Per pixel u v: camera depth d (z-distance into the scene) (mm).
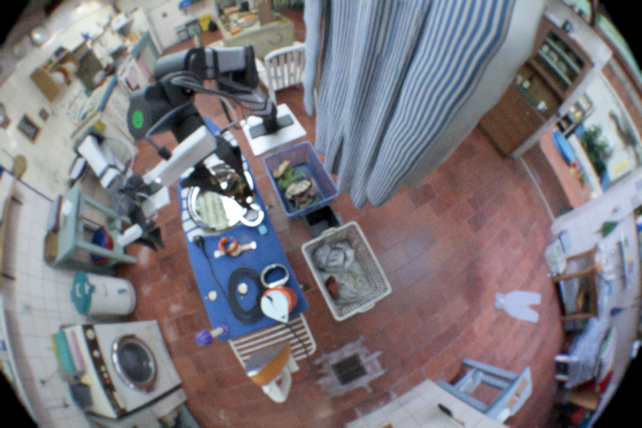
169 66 199
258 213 694
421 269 1457
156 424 487
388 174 383
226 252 620
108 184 413
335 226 1449
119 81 1495
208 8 2977
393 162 347
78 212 830
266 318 566
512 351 1059
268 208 1642
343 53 357
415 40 187
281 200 1381
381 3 184
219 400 1021
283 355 459
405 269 1461
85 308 693
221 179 735
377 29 230
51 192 738
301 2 3649
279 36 1771
